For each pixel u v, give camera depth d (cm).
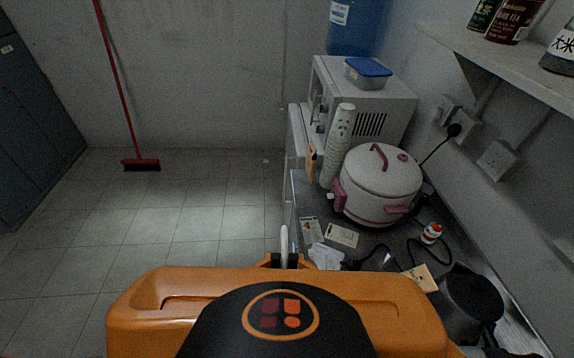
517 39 53.7
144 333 11.9
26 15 151.7
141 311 12.6
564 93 35.3
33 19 153.4
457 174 84.6
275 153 237.1
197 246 159.8
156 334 11.9
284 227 25.7
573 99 33.9
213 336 6.7
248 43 175.7
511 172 64.7
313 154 86.0
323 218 85.3
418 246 80.4
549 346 57.7
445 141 82.9
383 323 13.8
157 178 199.9
